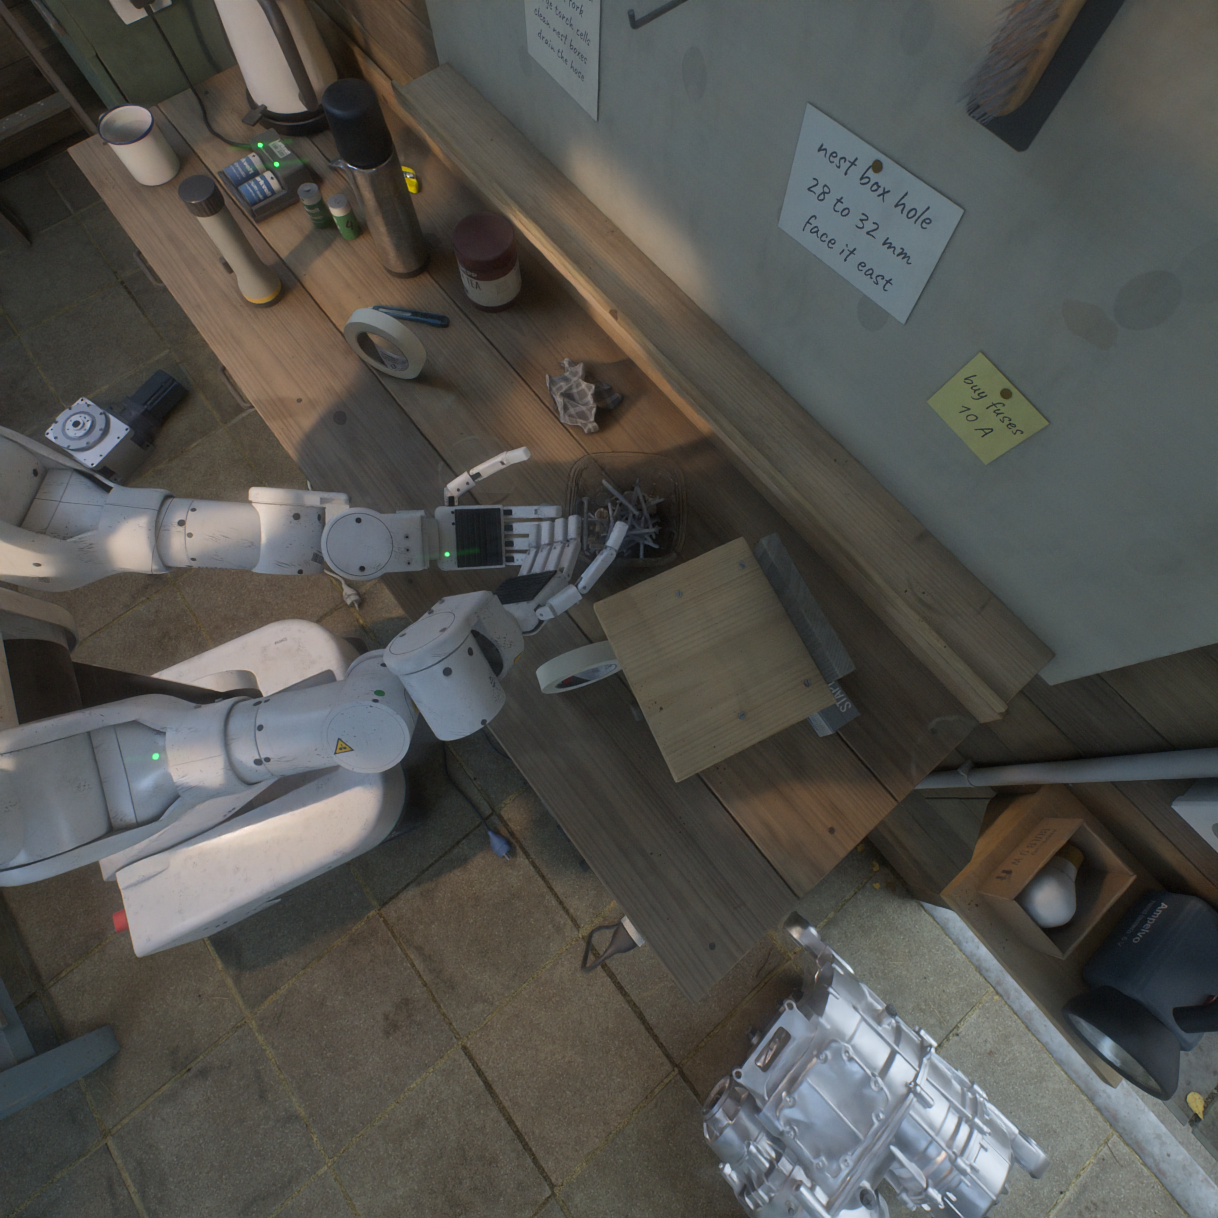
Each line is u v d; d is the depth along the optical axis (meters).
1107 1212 1.390
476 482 0.939
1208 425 0.404
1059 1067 1.474
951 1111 1.240
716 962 0.750
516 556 0.830
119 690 0.855
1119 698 0.639
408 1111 1.436
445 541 0.796
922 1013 1.503
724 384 0.728
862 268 0.540
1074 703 0.695
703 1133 1.428
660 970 1.526
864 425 0.657
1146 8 0.314
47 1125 1.423
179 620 1.779
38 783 0.527
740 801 0.806
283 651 1.370
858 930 1.555
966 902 0.754
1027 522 0.565
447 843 1.608
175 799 0.583
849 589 0.893
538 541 0.779
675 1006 1.503
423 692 0.566
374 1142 1.418
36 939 1.535
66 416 1.836
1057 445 0.496
